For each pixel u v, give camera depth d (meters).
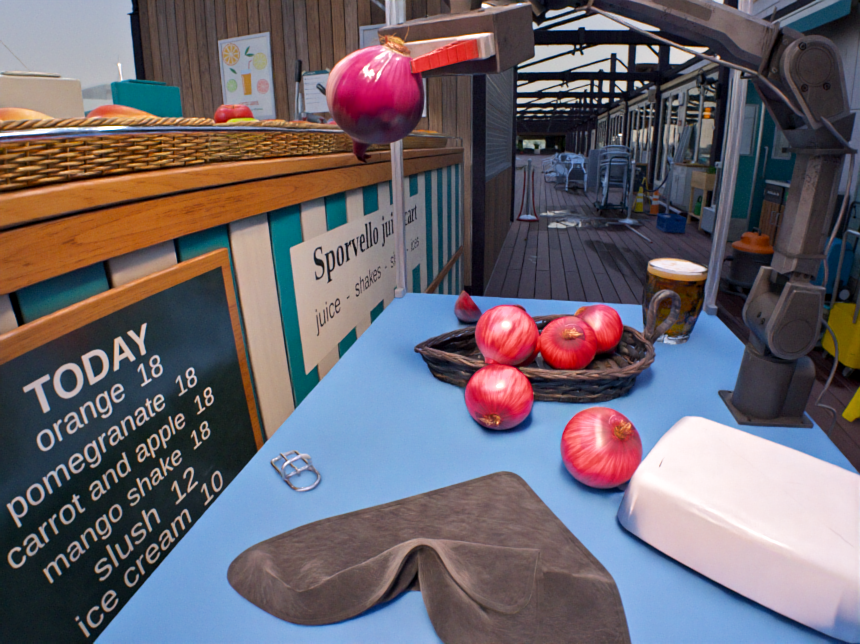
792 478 0.333
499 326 0.534
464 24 0.361
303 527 0.392
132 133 0.419
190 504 0.528
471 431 0.531
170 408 0.493
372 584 0.322
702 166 6.967
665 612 0.301
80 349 0.376
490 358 0.554
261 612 0.312
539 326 0.733
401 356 0.724
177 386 0.503
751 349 0.515
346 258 0.983
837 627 0.248
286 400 0.772
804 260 0.449
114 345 0.414
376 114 0.327
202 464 0.550
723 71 6.134
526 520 0.396
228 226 0.596
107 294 0.404
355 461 0.483
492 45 0.355
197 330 0.533
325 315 0.901
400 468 0.471
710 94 7.530
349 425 0.547
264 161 0.642
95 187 0.377
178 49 3.340
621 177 7.803
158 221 0.461
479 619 0.299
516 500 0.420
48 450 0.344
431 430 0.535
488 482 0.445
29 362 0.327
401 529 0.390
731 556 0.299
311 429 0.539
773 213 4.128
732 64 0.398
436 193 1.787
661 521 0.340
